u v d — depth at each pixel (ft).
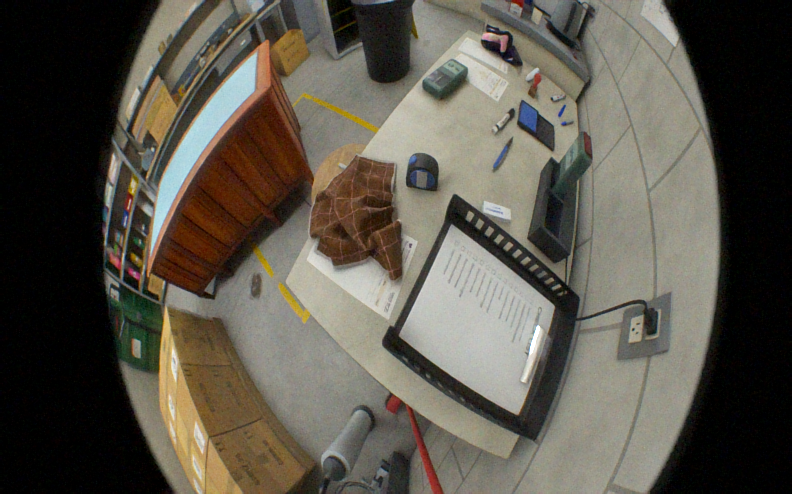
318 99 5.343
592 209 1.243
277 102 2.554
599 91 1.338
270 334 3.362
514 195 1.448
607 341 0.645
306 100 5.380
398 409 3.059
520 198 1.441
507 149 1.565
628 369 0.401
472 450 1.410
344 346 1.140
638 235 0.596
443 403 1.040
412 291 1.207
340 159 2.576
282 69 5.784
